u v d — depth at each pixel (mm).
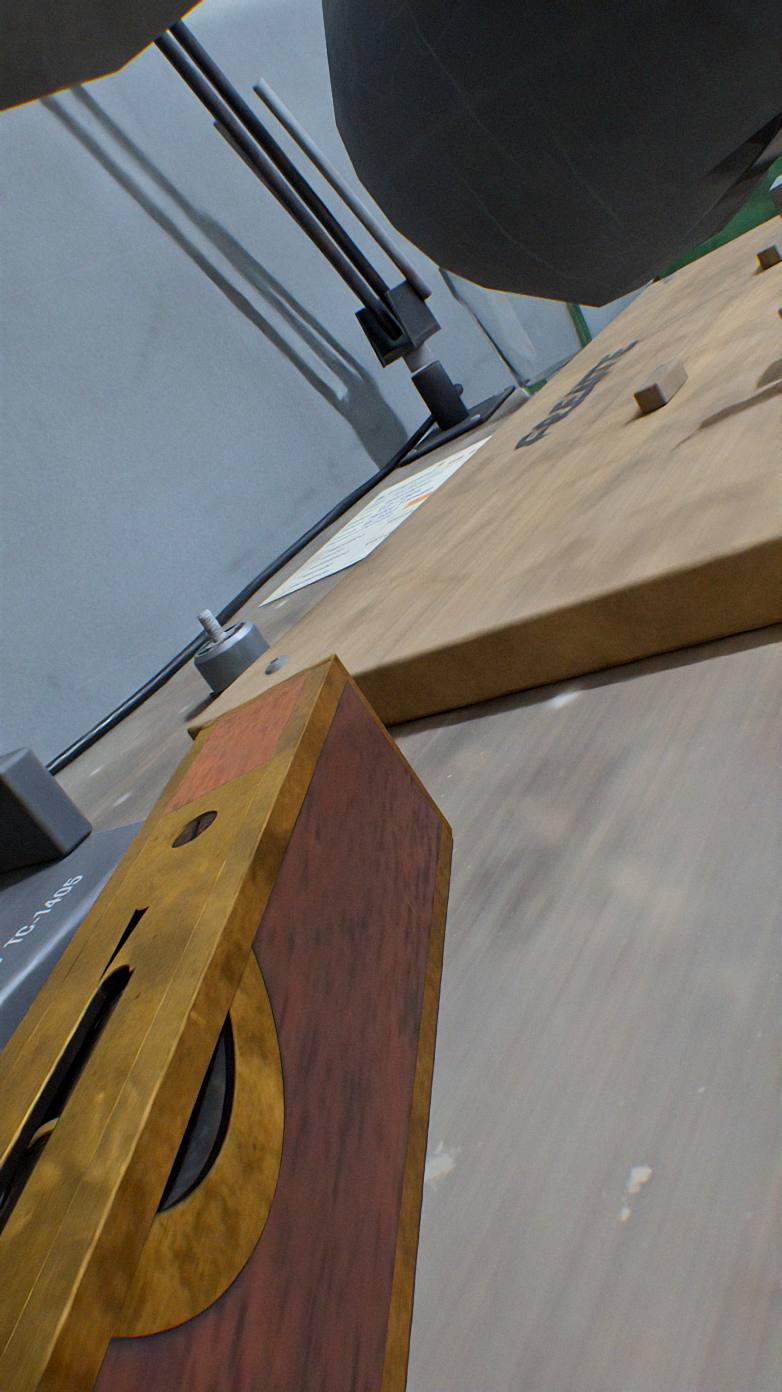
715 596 200
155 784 354
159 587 559
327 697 172
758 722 172
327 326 702
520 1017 142
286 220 696
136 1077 94
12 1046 116
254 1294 89
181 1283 82
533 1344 100
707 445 260
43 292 547
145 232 605
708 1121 110
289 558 611
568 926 153
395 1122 125
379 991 138
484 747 226
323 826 146
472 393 807
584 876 162
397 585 319
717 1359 89
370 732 182
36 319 540
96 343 564
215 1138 96
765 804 152
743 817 152
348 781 162
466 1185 122
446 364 791
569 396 439
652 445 290
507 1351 101
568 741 205
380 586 331
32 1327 72
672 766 175
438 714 258
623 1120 117
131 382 575
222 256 646
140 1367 75
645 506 245
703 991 127
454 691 249
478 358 824
